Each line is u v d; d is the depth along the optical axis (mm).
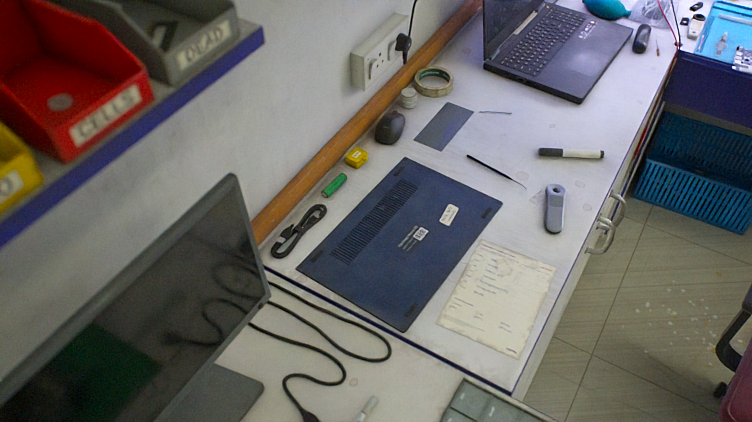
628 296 1991
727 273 2053
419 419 931
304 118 1160
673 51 1584
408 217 1200
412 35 1444
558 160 1312
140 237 887
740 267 2070
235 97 954
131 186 832
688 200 2252
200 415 921
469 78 1508
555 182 1268
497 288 1091
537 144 1346
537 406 1743
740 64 1524
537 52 1543
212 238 795
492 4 1444
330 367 989
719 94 1617
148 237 903
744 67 1516
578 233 1176
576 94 1430
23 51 610
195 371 870
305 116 1161
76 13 552
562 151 1306
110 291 675
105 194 796
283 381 967
